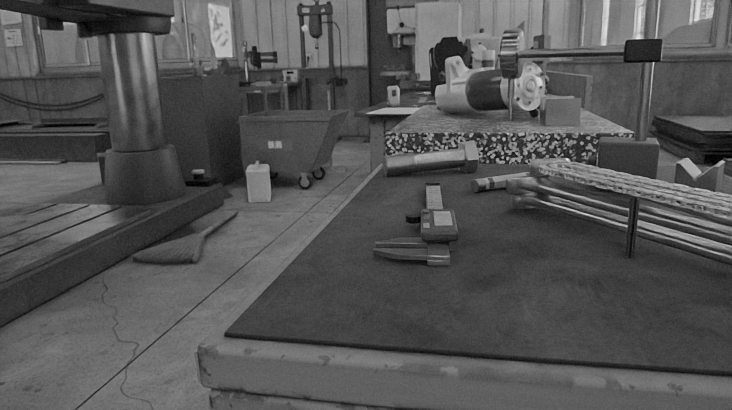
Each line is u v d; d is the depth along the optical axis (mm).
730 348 264
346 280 364
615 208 426
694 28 6742
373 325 300
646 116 572
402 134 905
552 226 470
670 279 350
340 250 424
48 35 8575
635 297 325
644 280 349
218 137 4578
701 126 5286
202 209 3748
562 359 260
